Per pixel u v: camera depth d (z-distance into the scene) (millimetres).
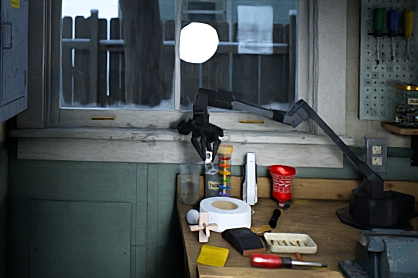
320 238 1360
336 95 1693
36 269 1767
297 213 1554
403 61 1677
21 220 1775
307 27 1752
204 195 1720
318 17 1698
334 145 1697
